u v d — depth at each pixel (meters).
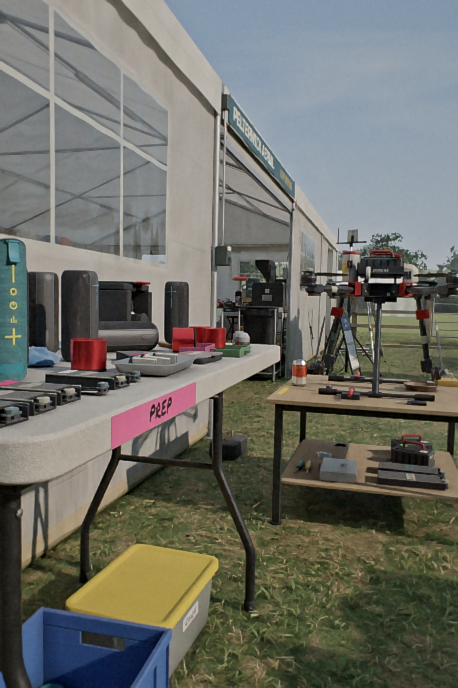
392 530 2.150
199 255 3.245
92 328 1.097
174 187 2.835
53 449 0.516
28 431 0.522
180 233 2.934
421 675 1.310
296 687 1.260
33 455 0.504
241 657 1.333
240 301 12.421
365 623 1.519
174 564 1.484
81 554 1.694
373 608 1.595
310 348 8.432
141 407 0.694
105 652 1.164
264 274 6.909
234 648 1.377
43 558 1.856
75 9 1.895
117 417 0.631
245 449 3.212
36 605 1.571
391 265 2.257
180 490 2.550
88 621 1.168
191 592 1.335
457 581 1.762
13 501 0.678
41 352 1.026
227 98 3.398
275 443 2.159
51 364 1.008
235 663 1.339
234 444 3.050
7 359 0.812
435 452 2.654
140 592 1.338
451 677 1.305
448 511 2.363
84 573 1.696
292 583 1.701
